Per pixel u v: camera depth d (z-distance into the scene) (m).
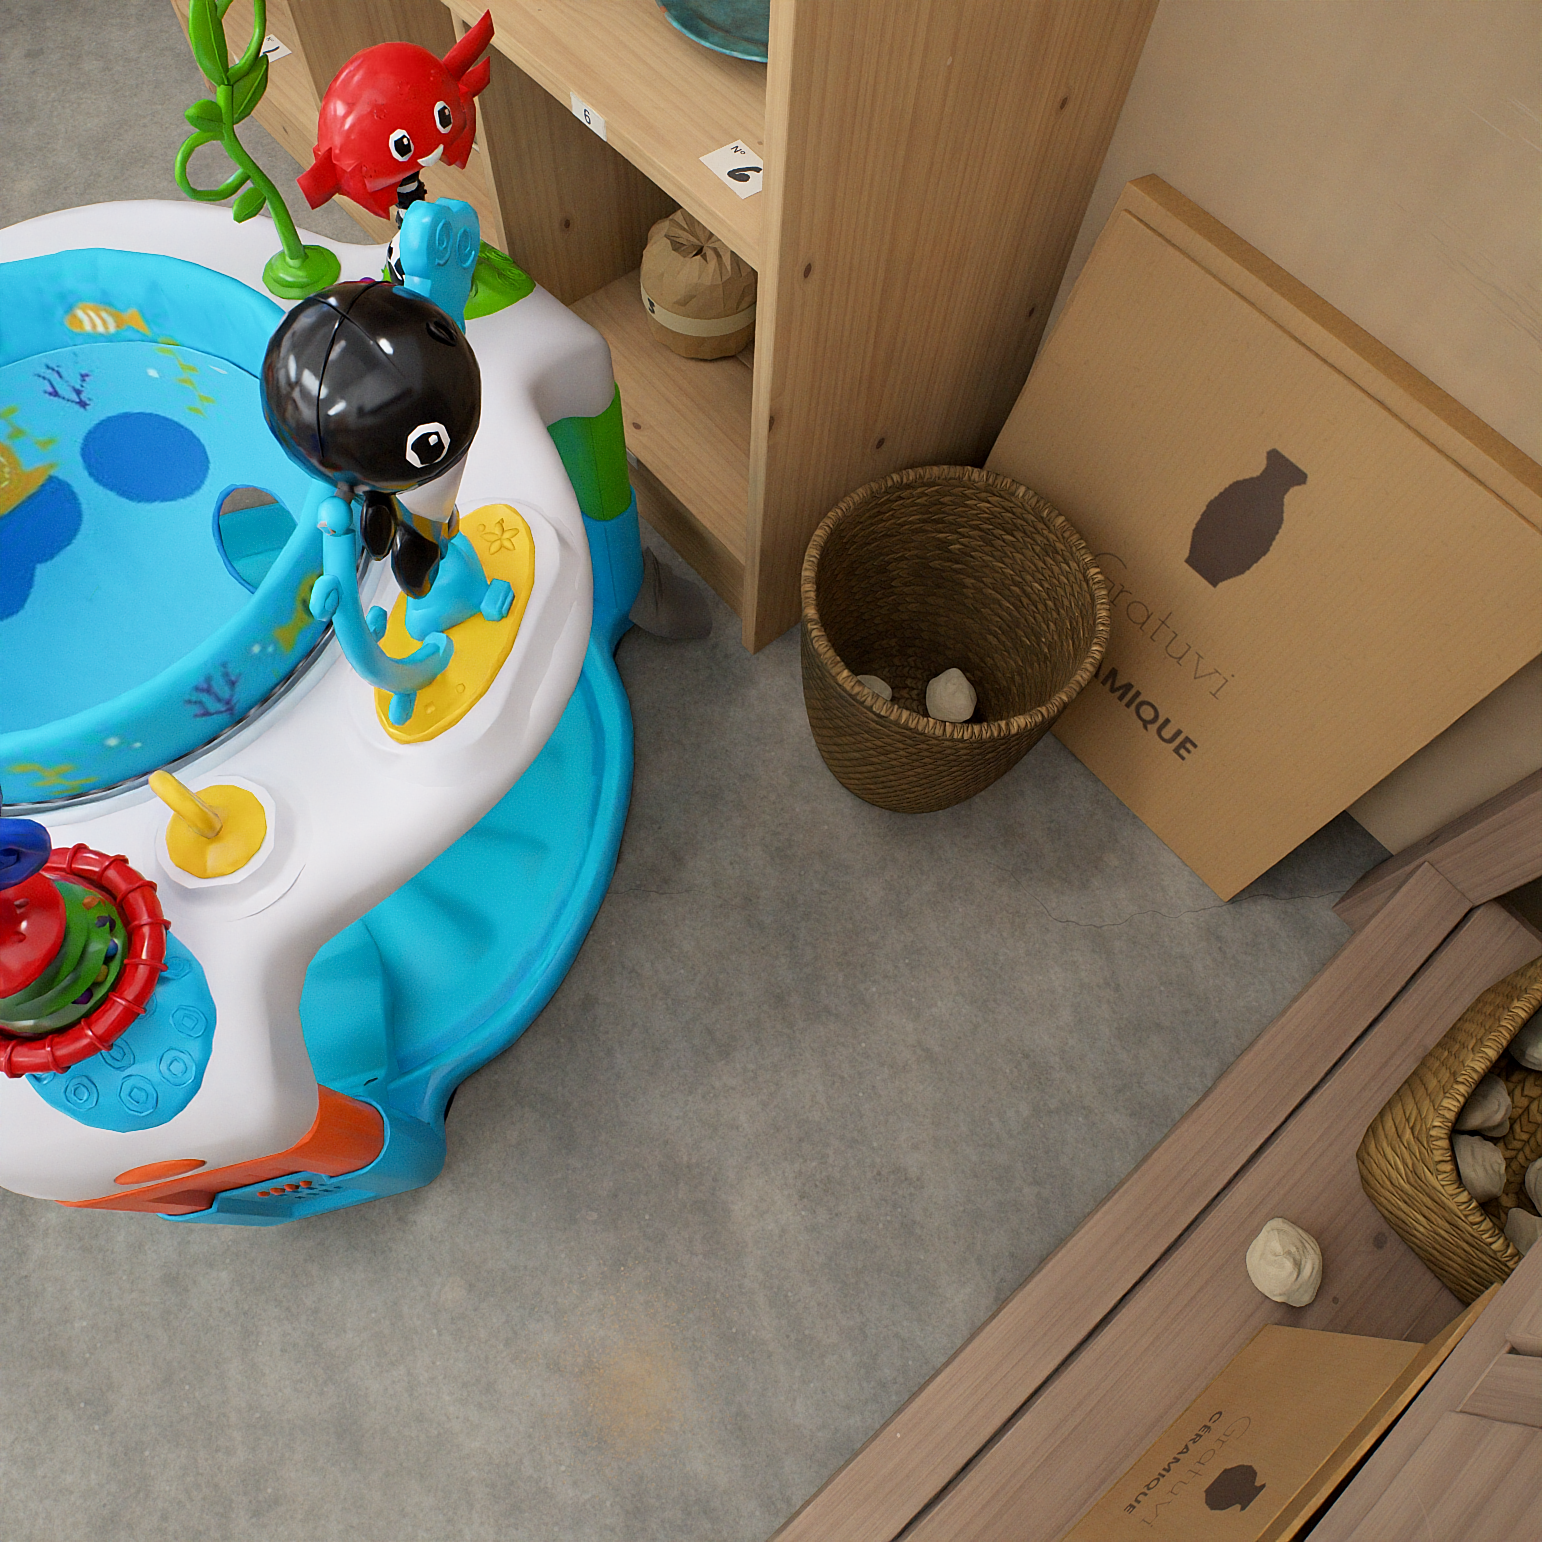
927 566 1.028
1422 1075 0.791
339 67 1.178
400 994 0.970
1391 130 0.682
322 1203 0.852
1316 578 0.846
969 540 0.988
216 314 0.681
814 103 0.598
